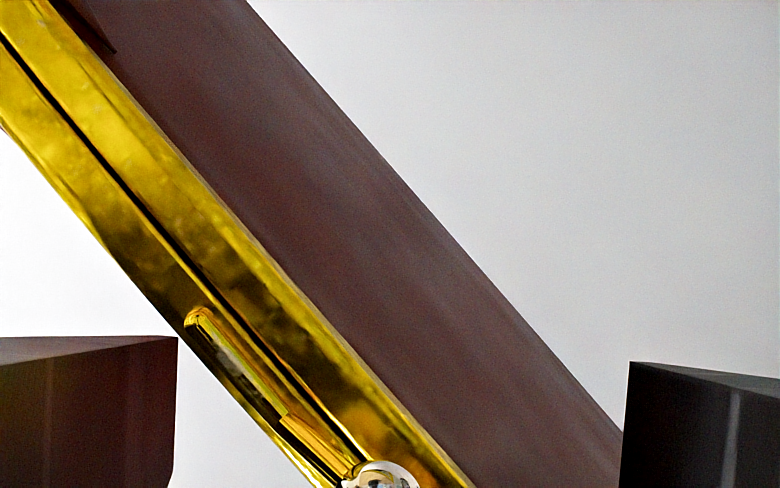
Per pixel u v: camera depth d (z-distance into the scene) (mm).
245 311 123
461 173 270
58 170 123
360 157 171
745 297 284
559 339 288
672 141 268
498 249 278
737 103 264
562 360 291
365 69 259
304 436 121
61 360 113
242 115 143
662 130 266
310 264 133
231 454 300
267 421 123
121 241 123
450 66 259
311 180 146
